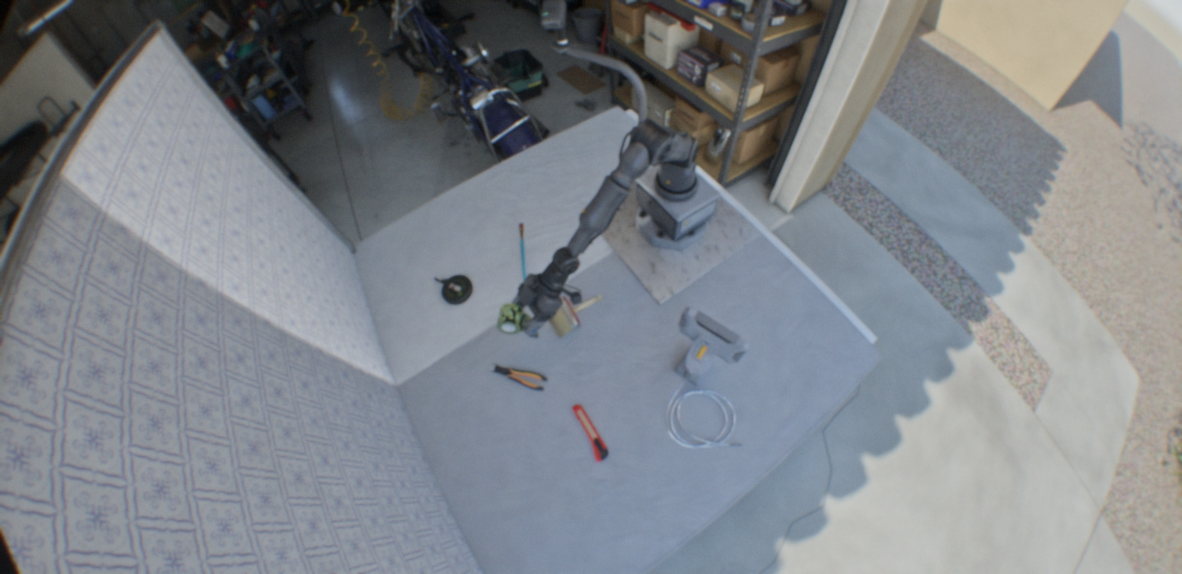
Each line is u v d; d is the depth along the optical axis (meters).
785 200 2.180
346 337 0.889
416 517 0.702
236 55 2.318
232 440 0.371
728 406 0.964
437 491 0.867
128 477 0.196
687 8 1.631
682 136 0.807
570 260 0.769
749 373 1.004
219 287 0.489
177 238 0.420
